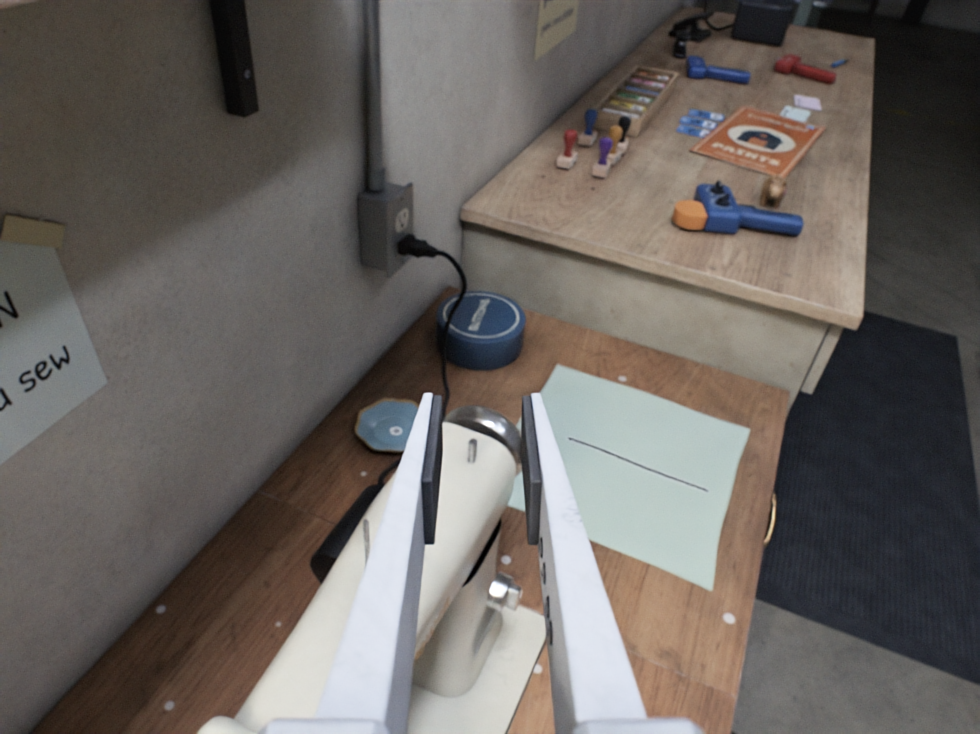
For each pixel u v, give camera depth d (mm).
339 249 895
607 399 1064
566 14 1406
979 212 3489
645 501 916
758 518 907
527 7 1213
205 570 794
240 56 606
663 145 1487
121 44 519
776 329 1116
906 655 1603
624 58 1963
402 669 97
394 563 103
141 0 522
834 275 1118
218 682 699
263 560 810
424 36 923
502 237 1230
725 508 915
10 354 514
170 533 757
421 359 1108
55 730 653
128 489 675
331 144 807
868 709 1501
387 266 929
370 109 834
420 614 513
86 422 602
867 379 2374
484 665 731
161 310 642
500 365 1100
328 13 728
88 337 574
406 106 937
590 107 1636
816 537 1842
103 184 543
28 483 565
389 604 95
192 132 610
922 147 4134
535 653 745
